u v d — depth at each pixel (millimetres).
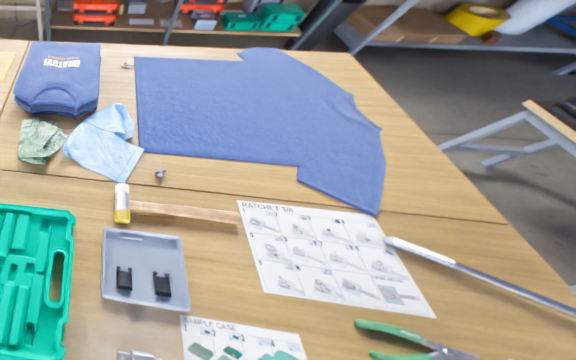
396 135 564
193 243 444
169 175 529
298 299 388
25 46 852
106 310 391
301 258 422
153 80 708
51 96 626
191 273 416
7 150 588
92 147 577
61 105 636
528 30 1874
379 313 373
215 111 626
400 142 552
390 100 628
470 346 346
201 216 453
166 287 397
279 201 484
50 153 550
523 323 359
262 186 504
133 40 2332
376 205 465
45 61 700
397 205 469
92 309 392
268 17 1851
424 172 506
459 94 1740
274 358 348
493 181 1349
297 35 1884
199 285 405
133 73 739
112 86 708
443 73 1874
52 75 658
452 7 2043
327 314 375
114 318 384
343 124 583
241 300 390
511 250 415
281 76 694
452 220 448
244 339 361
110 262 429
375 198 473
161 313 385
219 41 2259
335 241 435
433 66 1926
